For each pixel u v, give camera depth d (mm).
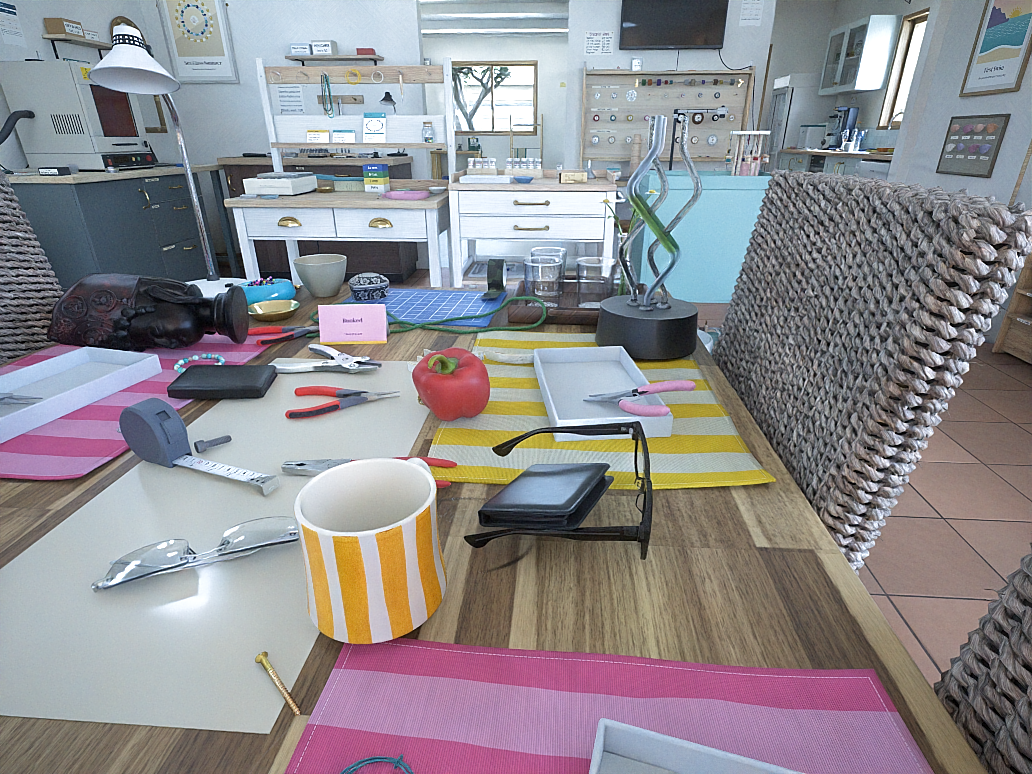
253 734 297
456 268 2402
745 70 3966
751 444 577
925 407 430
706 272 2355
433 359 567
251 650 344
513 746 290
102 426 608
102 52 3823
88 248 3053
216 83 4322
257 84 4314
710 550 429
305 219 2365
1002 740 299
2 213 834
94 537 441
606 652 344
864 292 506
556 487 434
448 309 1016
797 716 304
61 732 297
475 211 2300
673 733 296
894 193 505
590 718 303
